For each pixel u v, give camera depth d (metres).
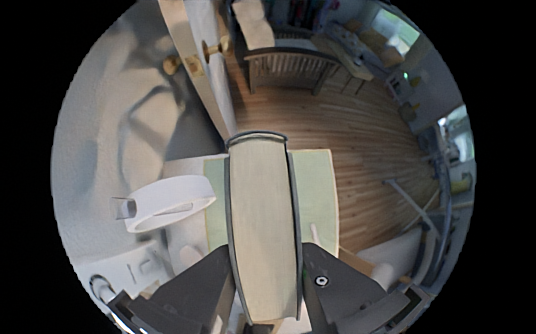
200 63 0.167
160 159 0.292
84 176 0.057
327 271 0.054
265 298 0.062
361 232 1.010
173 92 0.320
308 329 0.205
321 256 0.069
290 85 1.154
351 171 1.120
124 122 0.148
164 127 0.303
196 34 0.115
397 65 0.944
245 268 0.066
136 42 0.077
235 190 0.074
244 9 0.356
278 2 0.684
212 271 0.058
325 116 1.218
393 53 0.764
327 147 1.150
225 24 0.852
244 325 0.196
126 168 0.166
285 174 0.077
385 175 1.141
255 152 0.079
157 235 0.236
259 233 0.071
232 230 0.069
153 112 0.242
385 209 1.064
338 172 1.110
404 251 0.553
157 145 0.276
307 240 0.276
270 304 0.061
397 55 0.712
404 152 1.246
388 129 1.287
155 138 0.265
